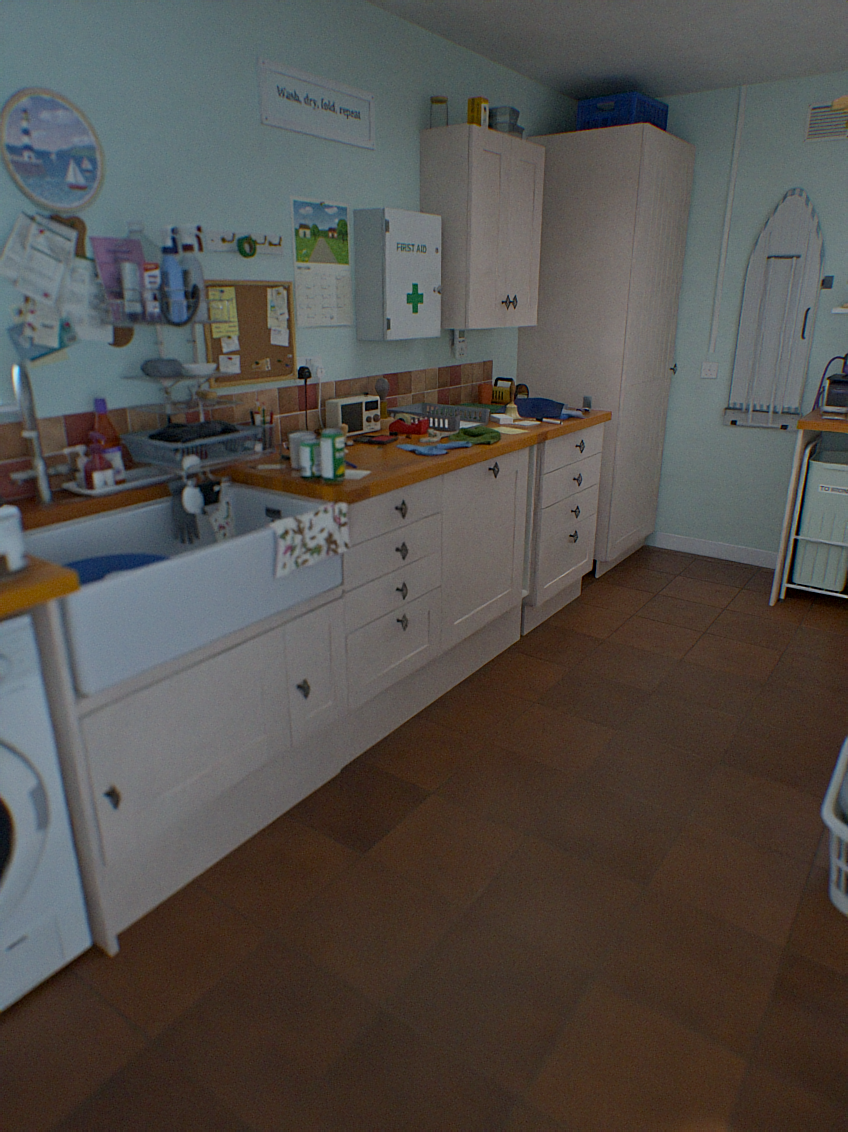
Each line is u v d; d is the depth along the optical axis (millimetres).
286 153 2473
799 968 1697
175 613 1665
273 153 2430
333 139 2607
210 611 1746
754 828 2143
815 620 3519
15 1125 1374
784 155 3645
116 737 1622
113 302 1946
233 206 2345
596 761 2452
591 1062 1489
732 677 2992
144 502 2077
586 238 3592
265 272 2498
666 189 3638
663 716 2714
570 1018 1579
